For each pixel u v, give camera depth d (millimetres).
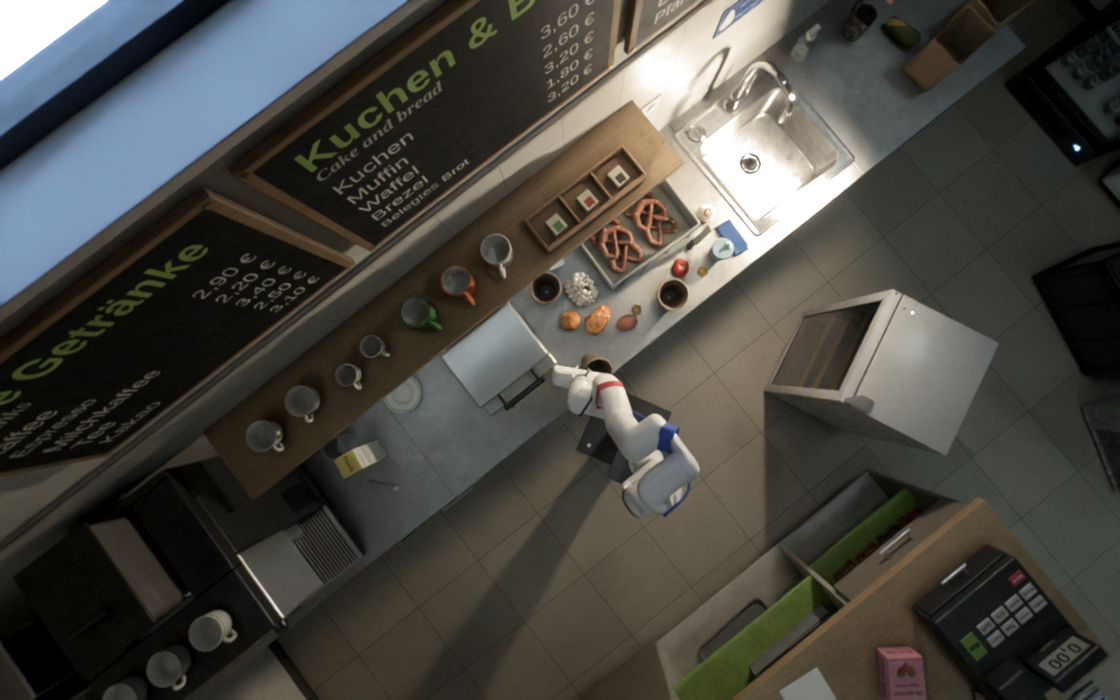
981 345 2052
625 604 2837
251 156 731
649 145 1554
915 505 2424
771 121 2231
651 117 1840
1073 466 2858
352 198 974
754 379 2902
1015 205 2947
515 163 1397
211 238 804
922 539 2035
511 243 1541
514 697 2813
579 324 2016
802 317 2868
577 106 1350
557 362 1973
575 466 2883
